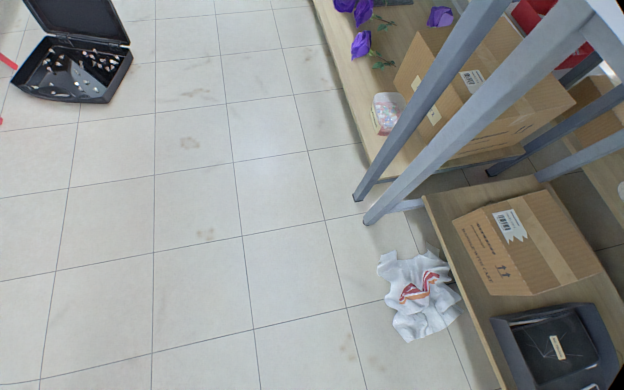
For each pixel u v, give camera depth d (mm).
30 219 881
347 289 833
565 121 731
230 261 853
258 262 855
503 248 613
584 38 249
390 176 797
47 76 1120
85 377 718
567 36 243
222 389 718
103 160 978
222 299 807
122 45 1214
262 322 786
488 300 685
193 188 948
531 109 661
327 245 886
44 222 879
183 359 741
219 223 901
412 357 765
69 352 739
